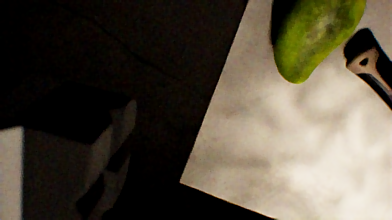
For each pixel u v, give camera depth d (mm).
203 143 600
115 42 1467
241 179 612
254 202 624
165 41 1435
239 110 571
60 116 54
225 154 601
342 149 568
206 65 1444
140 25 1428
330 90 539
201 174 620
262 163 596
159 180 1659
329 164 579
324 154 575
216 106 574
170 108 1530
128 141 1614
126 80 1516
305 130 566
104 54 1491
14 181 52
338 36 464
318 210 611
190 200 1671
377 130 549
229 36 1392
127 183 1691
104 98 60
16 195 53
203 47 1421
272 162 593
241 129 581
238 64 546
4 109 52
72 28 1474
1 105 53
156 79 1495
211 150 602
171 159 1612
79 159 51
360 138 557
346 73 527
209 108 577
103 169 57
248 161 599
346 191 591
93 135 51
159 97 1520
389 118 540
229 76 555
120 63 1495
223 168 610
